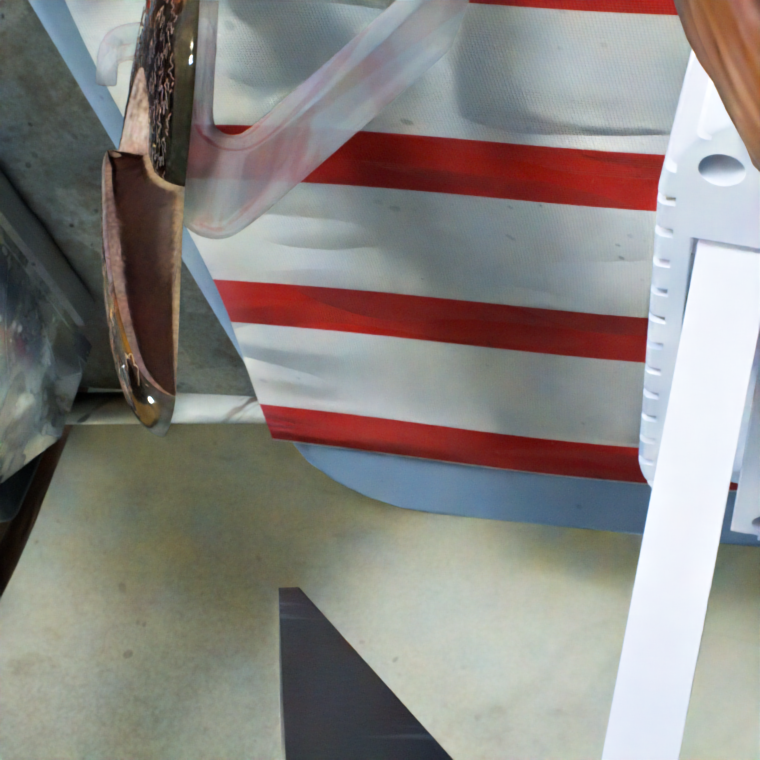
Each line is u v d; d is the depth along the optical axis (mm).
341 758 100
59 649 534
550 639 486
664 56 252
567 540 503
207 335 383
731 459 233
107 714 515
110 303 206
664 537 234
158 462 565
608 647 480
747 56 117
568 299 310
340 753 100
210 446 562
